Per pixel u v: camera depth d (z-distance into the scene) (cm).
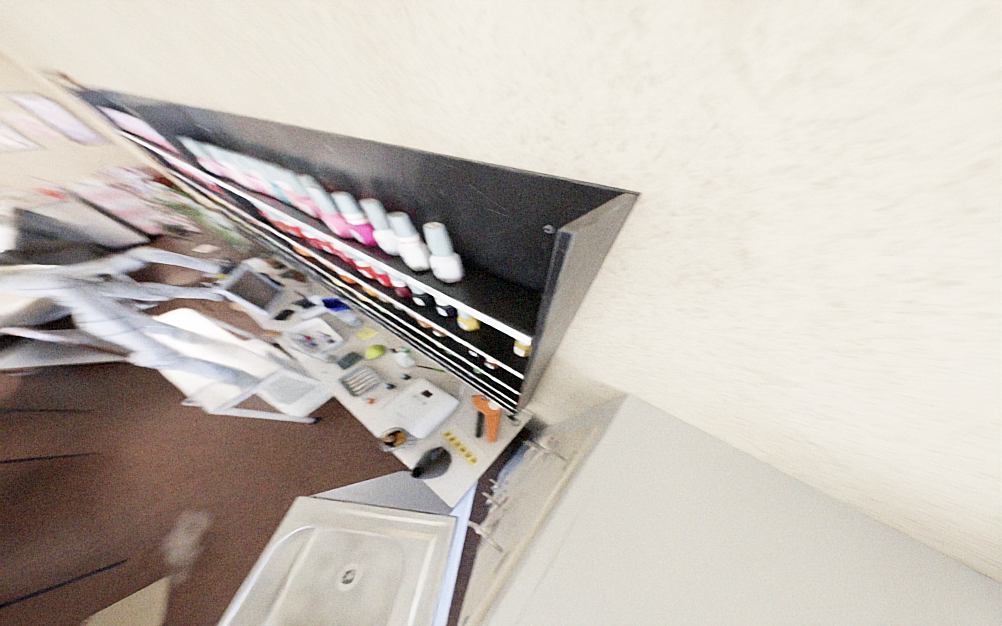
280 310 129.6
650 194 12.3
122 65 45.2
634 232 14.3
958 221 7.9
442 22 11.6
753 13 7.1
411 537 68.0
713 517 22.6
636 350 23.4
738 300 14.0
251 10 17.7
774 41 7.3
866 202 8.6
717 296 14.5
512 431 87.1
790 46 7.2
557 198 14.9
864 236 9.3
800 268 11.2
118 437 157.0
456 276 25.2
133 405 172.1
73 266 89.3
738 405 21.1
